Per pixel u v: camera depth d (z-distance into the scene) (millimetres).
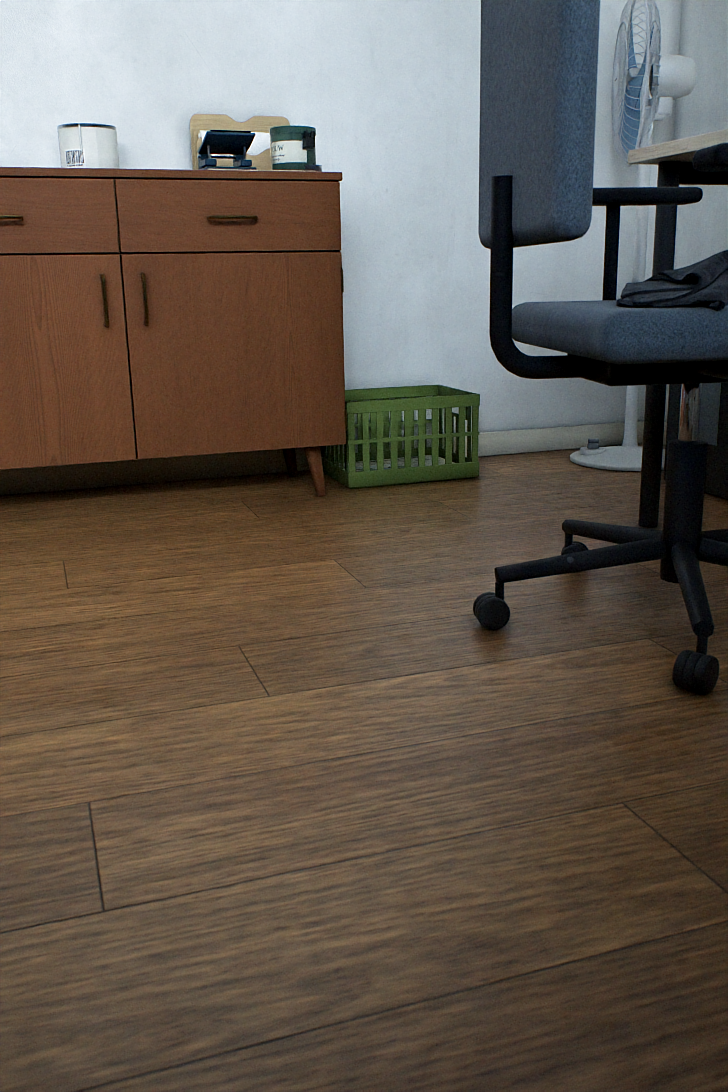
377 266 2664
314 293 2225
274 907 833
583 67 1100
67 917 825
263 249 2165
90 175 2019
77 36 2299
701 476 1441
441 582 1709
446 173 2663
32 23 2263
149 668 1353
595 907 825
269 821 965
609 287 1638
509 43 1296
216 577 1763
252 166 2346
